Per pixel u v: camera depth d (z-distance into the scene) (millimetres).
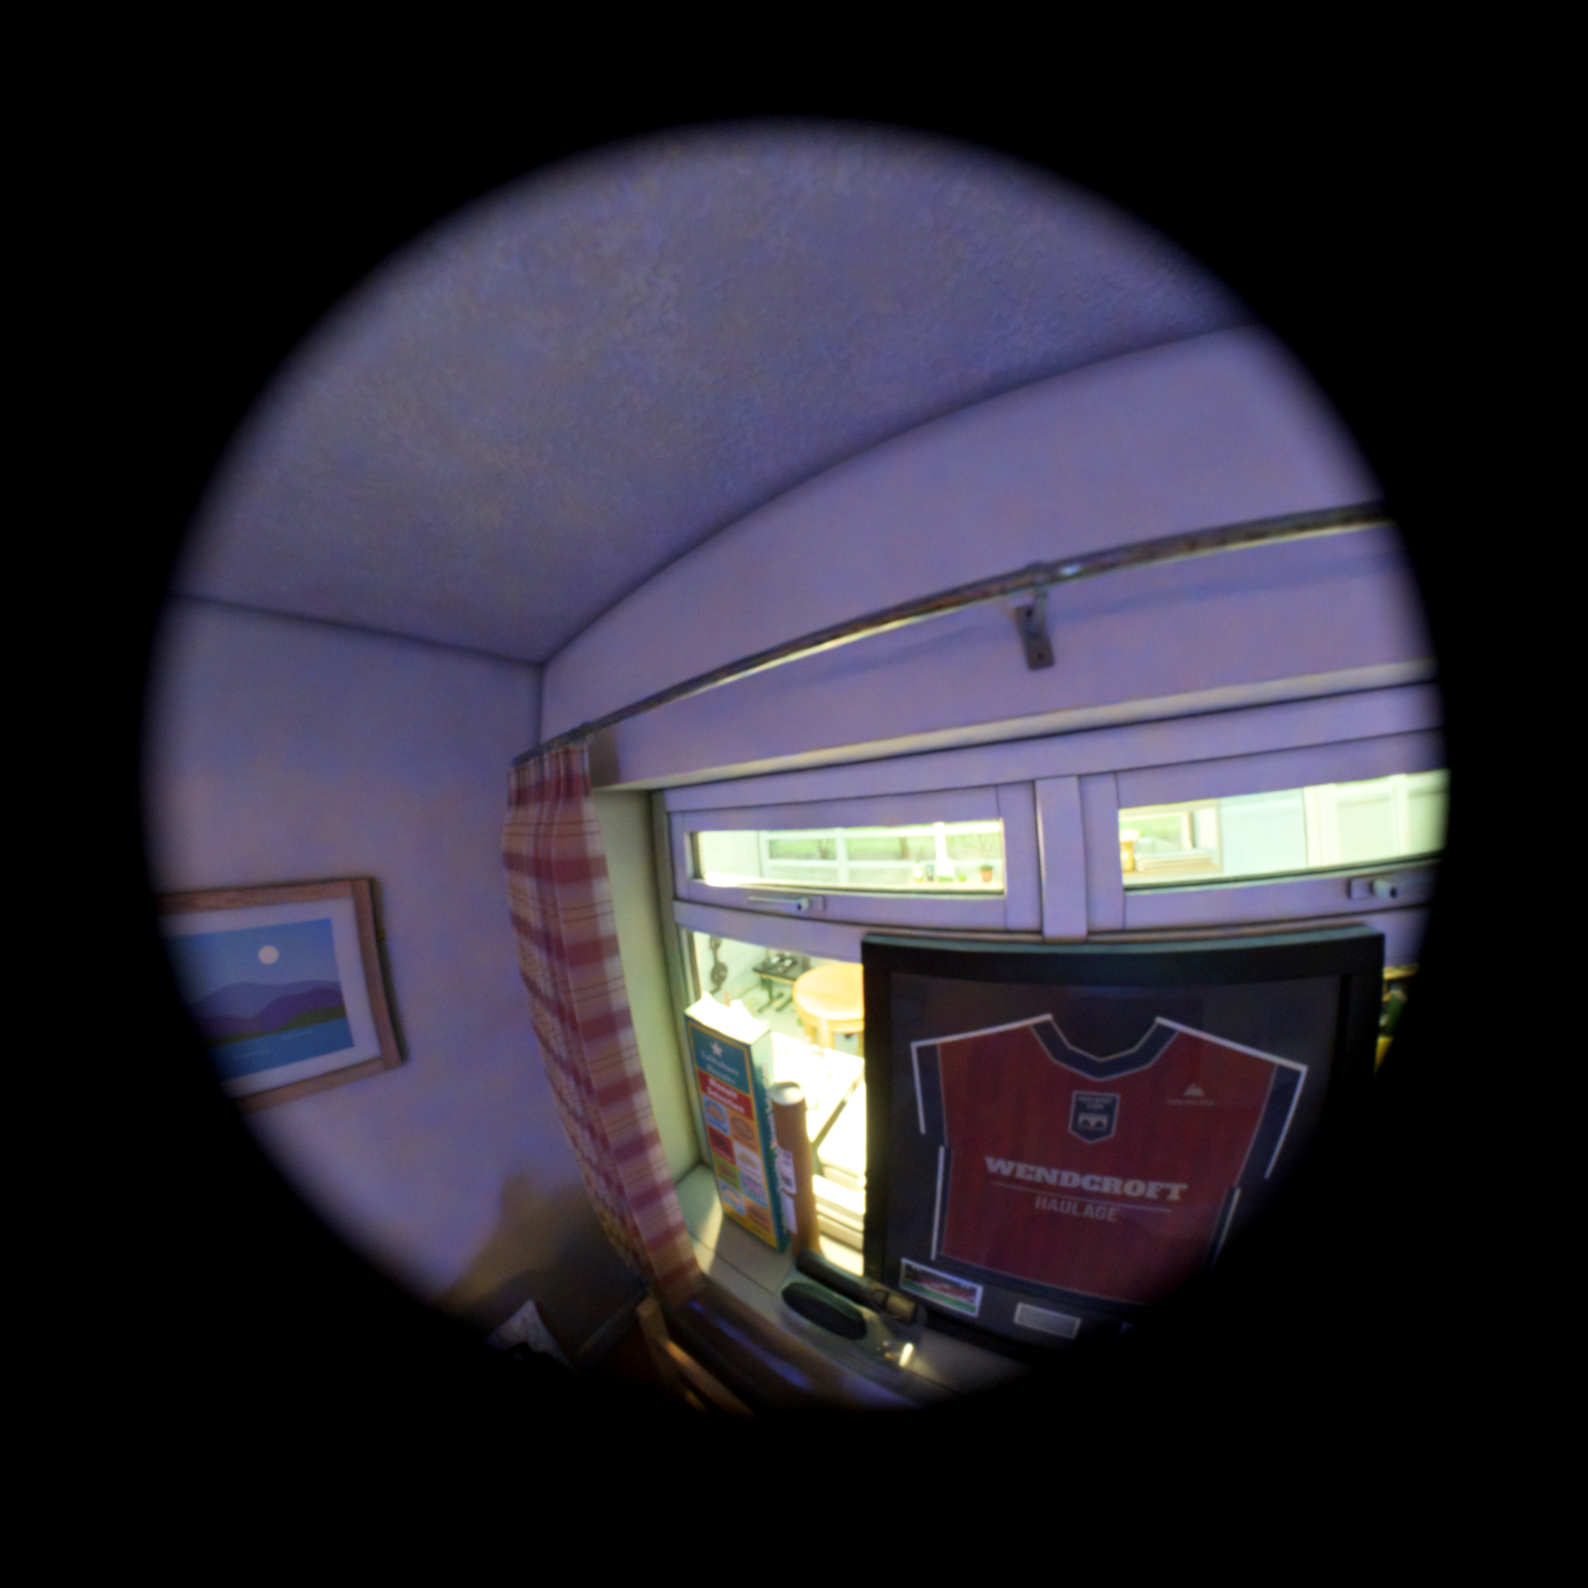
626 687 658
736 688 497
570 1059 513
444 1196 445
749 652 486
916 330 237
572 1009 508
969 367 270
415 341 162
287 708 425
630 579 628
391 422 221
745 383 294
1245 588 189
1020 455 292
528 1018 757
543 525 447
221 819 316
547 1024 571
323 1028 387
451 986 627
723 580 523
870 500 391
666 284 186
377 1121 409
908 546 365
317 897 433
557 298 175
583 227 128
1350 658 140
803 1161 517
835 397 317
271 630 392
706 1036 638
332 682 499
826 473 427
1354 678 162
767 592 474
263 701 387
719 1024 634
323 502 265
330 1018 403
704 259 170
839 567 413
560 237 131
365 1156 362
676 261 168
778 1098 540
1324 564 146
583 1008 485
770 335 244
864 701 391
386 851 570
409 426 234
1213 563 202
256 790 372
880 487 383
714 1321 521
